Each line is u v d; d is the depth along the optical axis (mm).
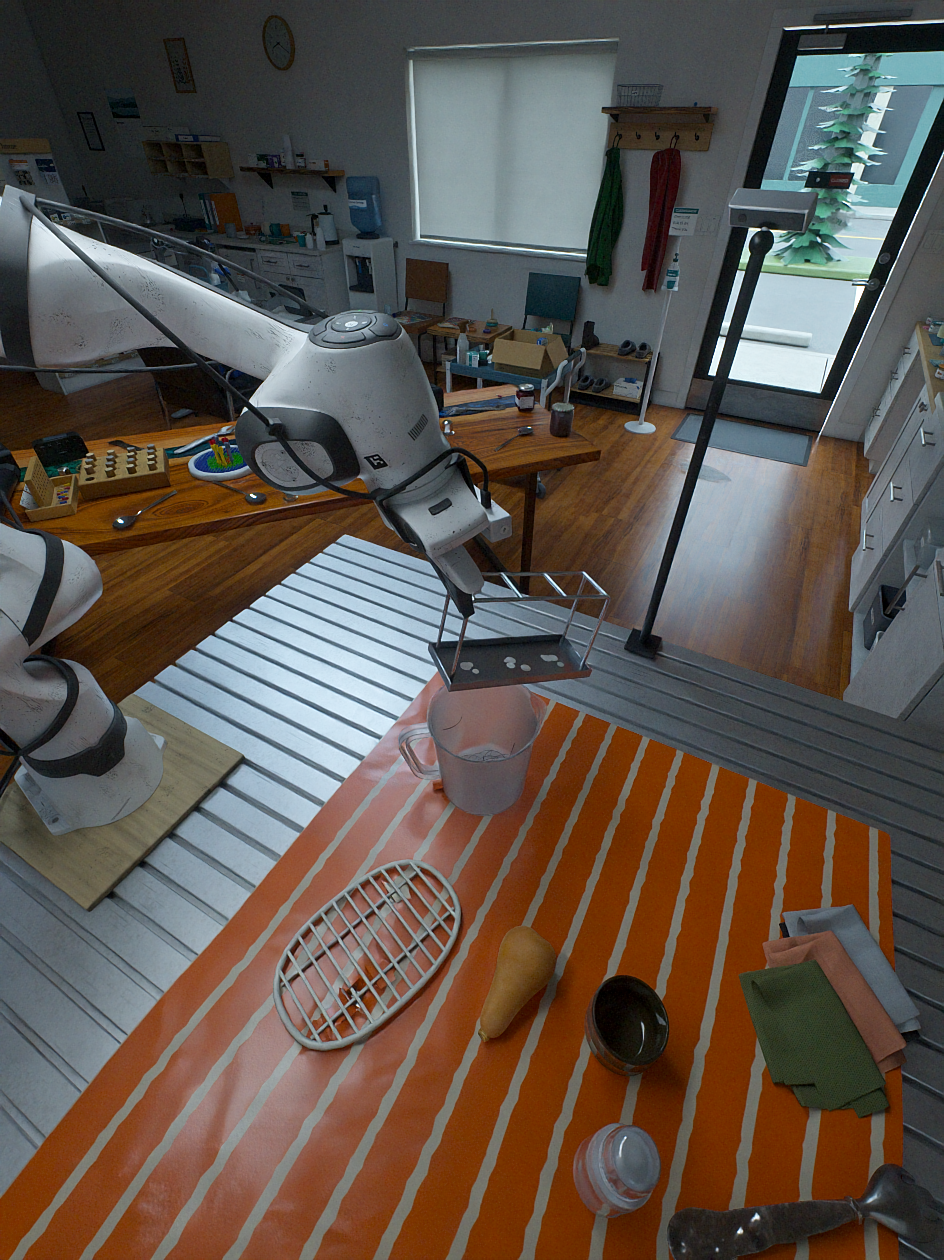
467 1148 559
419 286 4769
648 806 845
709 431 810
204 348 529
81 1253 504
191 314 502
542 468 2058
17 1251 504
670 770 893
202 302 498
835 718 977
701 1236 512
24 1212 522
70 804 767
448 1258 504
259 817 825
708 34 3232
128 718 832
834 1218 515
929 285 3399
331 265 4752
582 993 660
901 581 2246
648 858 784
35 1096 585
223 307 505
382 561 1317
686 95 3424
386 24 3946
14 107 5380
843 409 3976
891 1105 587
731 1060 614
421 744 925
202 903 744
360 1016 640
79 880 741
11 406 4365
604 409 4456
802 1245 512
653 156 3564
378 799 848
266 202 5188
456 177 4377
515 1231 517
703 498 3386
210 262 3297
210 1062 608
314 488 488
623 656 1087
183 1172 544
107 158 5758
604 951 694
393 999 653
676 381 4395
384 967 675
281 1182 539
